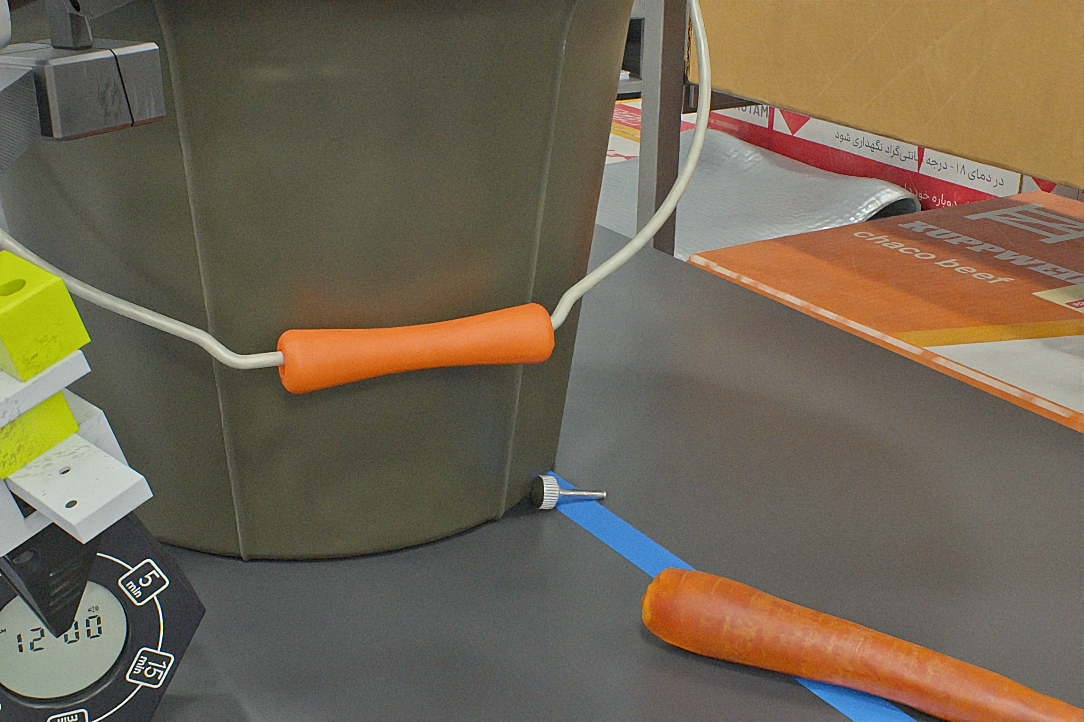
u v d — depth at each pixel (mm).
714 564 600
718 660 534
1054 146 862
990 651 542
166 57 497
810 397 766
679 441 712
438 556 602
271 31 489
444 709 503
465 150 533
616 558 603
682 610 526
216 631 547
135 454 586
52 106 421
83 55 427
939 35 921
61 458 376
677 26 1225
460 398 583
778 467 686
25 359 368
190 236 528
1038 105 867
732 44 1094
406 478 586
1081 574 597
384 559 599
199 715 497
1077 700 514
